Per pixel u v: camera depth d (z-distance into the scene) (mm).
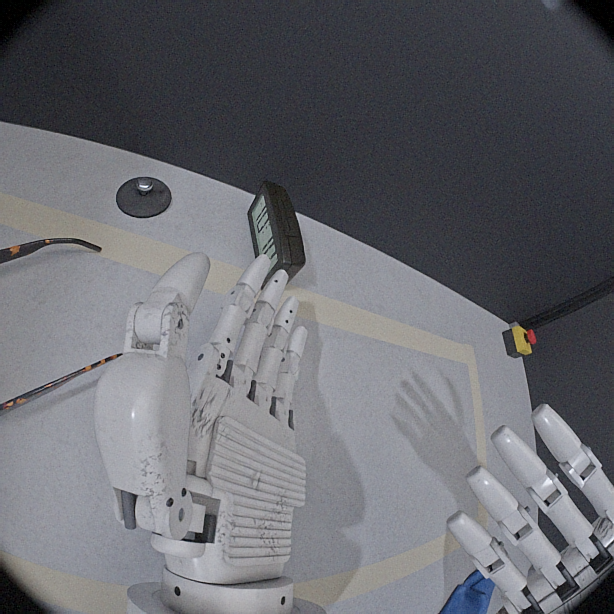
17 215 173
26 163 191
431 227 385
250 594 55
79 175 229
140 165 279
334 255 381
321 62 196
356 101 231
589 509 300
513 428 470
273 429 126
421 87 206
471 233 384
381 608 184
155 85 206
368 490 254
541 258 408
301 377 276
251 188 345
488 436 406
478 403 425
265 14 153
